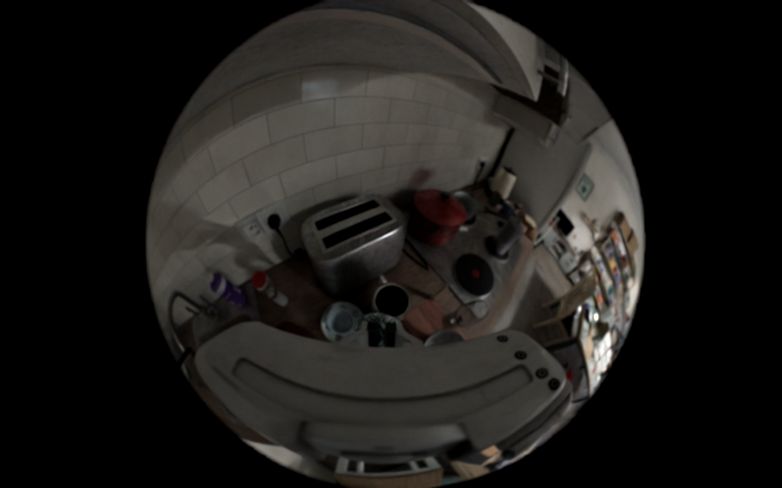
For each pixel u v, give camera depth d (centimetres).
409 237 58.9
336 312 35.0
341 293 40.4
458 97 36.3
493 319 42.6
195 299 17.1
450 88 31.8
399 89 26.9
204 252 18.6
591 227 111.5
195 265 16.1
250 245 31.8
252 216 27.0
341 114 25.7
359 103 25.7
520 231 47.1
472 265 53.9
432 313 42.9
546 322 102.2
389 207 39.8
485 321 42.1
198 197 11.7
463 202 75.0
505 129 69.8
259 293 36.2
